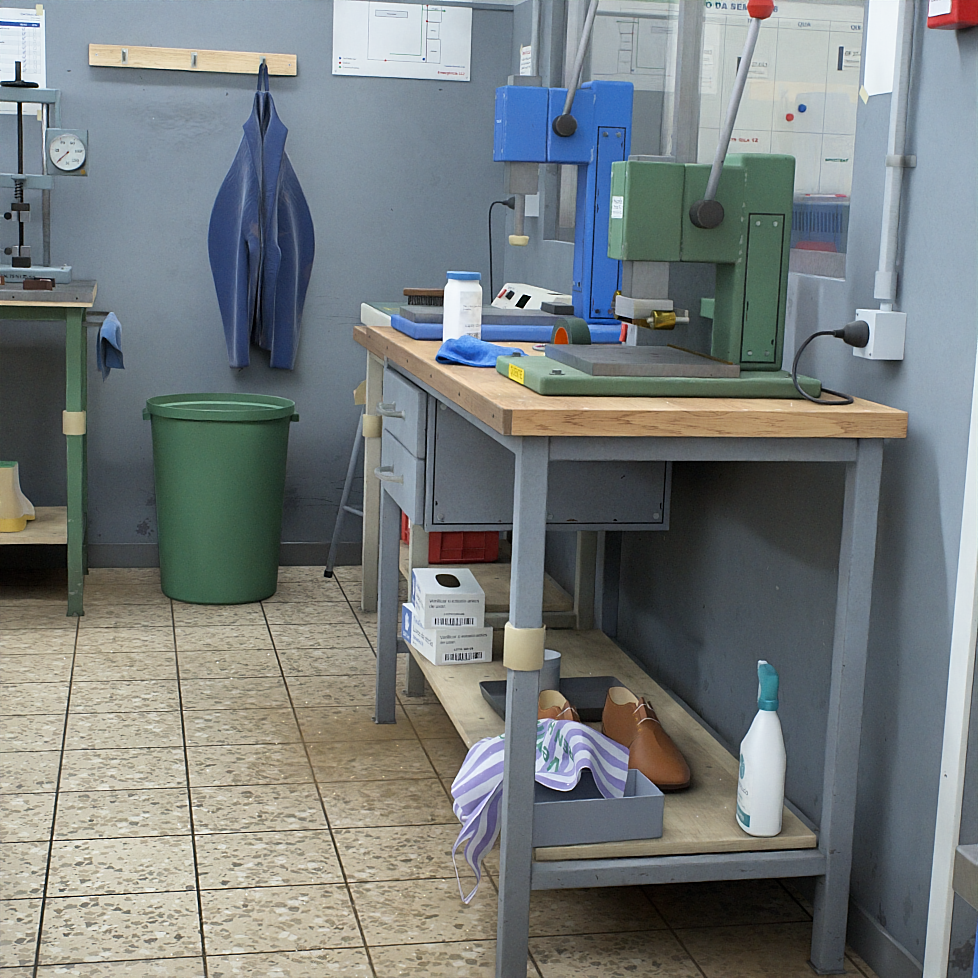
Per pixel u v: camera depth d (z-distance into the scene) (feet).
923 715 8.115
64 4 15.956
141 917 8.894
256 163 16.188
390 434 11.606
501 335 10.990
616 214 8.531
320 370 17.073
